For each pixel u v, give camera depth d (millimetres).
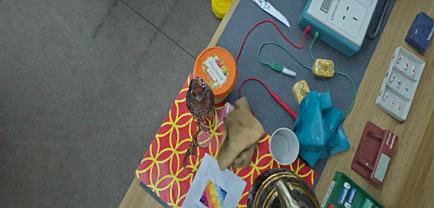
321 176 601
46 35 1634
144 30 1637
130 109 1544
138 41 1624
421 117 625
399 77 640
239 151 559
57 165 1487
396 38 662
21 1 1679
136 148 1502
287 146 602
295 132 612
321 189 595
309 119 567
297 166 601
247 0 681
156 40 1624
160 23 1645
